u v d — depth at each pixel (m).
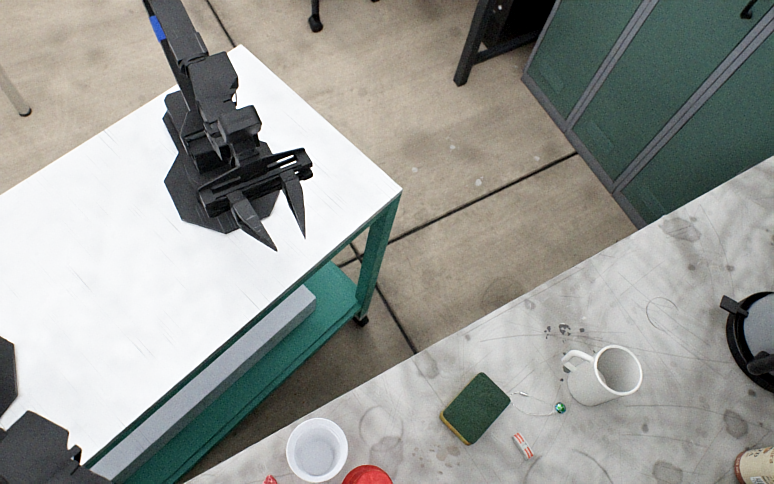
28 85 2.158
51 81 2.178
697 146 1.822
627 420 0.975
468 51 2.230
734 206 1.184
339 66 2.373
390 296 1.992
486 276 2.067
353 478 0.831
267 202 1.121
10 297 0.998
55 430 0.561
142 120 1.173
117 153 1.135
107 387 0.957
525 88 2.446
